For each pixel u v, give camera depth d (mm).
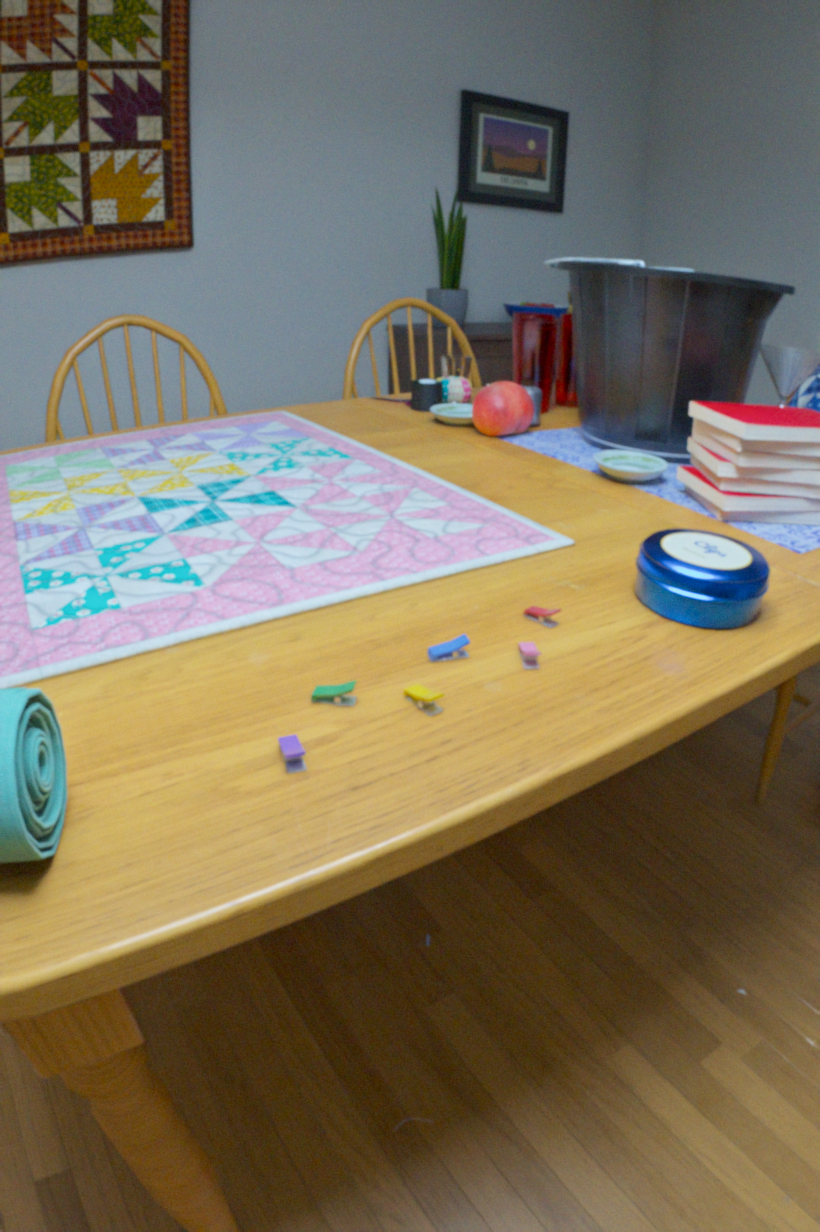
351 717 420
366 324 1536
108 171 1750
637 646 499
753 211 2435
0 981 244
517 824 1387
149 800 349
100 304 1952
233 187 2003
